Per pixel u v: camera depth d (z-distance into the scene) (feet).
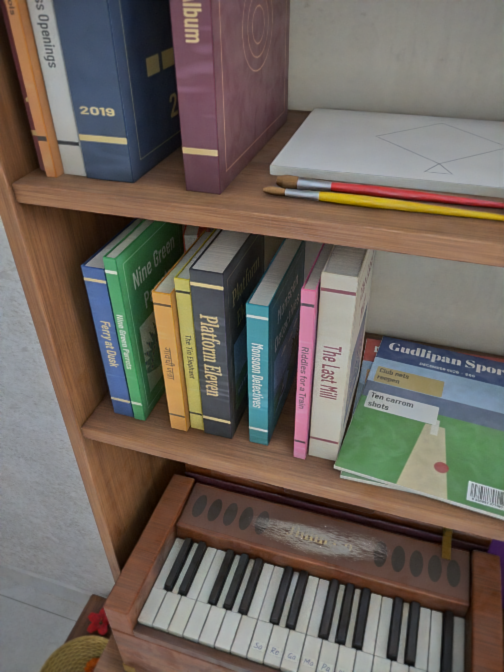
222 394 1.951
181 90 1.327
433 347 2.471
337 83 2.016
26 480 4.525
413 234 1.276
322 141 1.723
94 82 1.391
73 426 2.120
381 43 1.897
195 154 1.414
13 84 1.488
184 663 2.447
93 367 2.154
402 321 2.522
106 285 1.810
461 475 1.900
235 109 1.457
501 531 1.763
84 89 1.410
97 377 2.197
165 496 2.802
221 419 2.031
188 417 2.101
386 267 2.389
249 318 1.726
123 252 1.768
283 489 2.837
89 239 1.973
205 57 1.265
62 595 5.633
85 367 2.097
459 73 1.878
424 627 2.392
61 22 1.326
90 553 4.951
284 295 1.867
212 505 2.794
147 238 1.908
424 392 2.237
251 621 2.423
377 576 2.481
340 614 2.515
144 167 1.574
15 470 4.484
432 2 1.784
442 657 2.281
